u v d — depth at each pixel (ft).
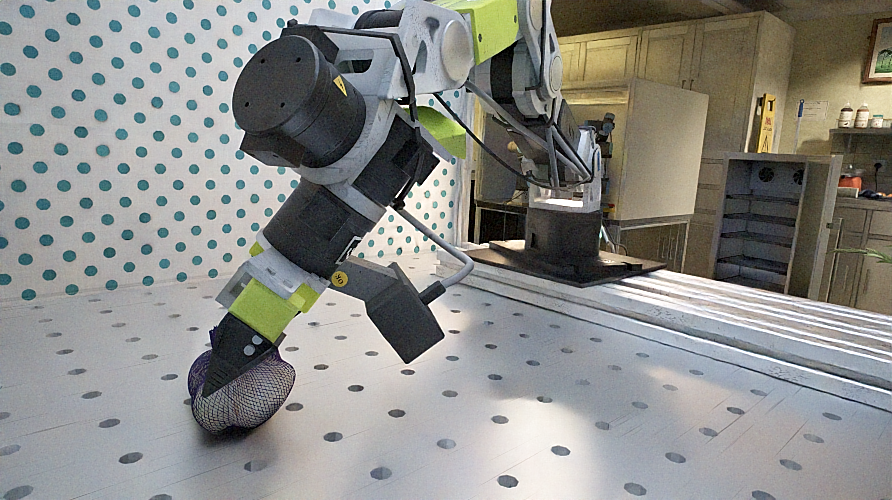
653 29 13.865
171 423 1.168
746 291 2.066
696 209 13.469
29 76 1.819
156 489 0.949
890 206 10.925
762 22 12.060
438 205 3.180
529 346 1.743
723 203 10.066
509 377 1.496
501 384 1.448
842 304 11.711
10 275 1.872
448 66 1.141
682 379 1.543
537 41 1.557
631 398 1.404
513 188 14.263
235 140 2.318
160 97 2.096
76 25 1.882
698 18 13.378
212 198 2.293
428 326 1.168
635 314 1.913
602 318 1.984
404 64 1.004
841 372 1.486
